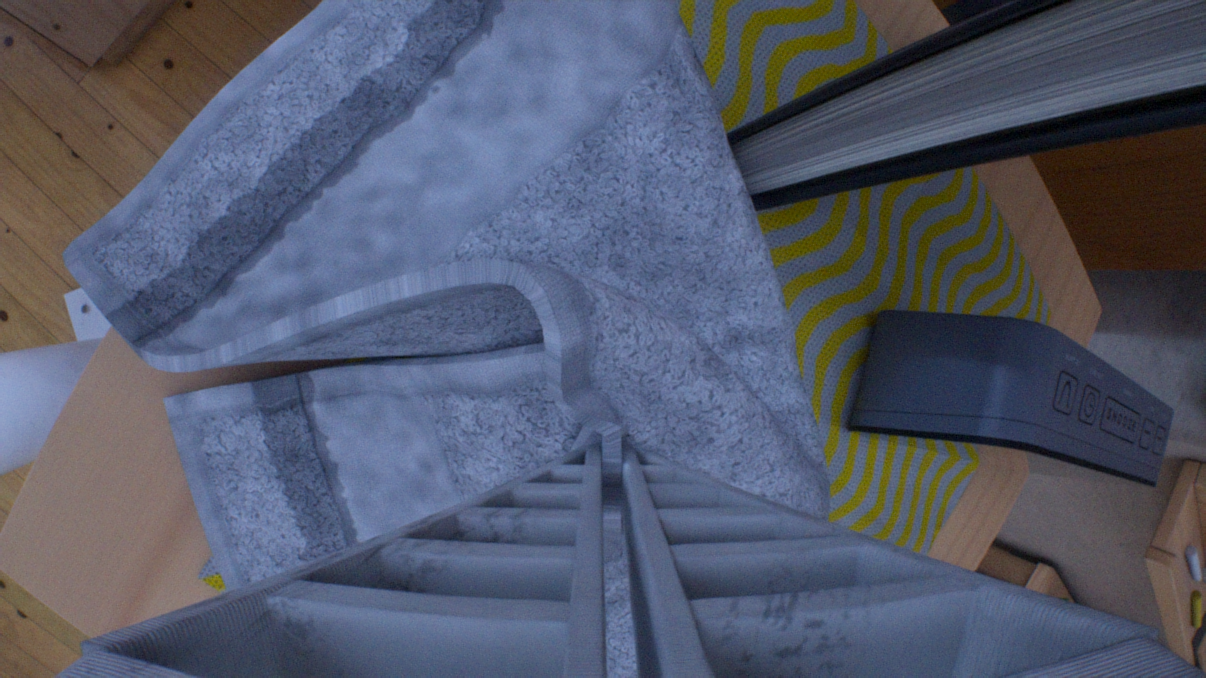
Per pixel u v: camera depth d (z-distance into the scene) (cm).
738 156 14.6
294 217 13.1
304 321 8.7
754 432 11.3
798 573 5.1
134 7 77.6
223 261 12.5
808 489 13.0
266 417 13.2
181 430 12.5
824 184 11.8
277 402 13.3
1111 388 14.1
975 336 14.2
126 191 89.1
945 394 14.8
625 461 9.5
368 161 13.5
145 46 86.4
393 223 13.7
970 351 14.2
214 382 13.1
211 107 12.2
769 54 17.1
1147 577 46.6
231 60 93.0
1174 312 33.7
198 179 12.2
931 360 15.6
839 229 18.5
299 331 8.7
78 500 12.0
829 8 17.7
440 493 14.1
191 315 11.7
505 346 11.6
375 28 12.8
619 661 14.5
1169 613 30.3
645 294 15.2
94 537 12.2
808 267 18.2
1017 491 24.4
